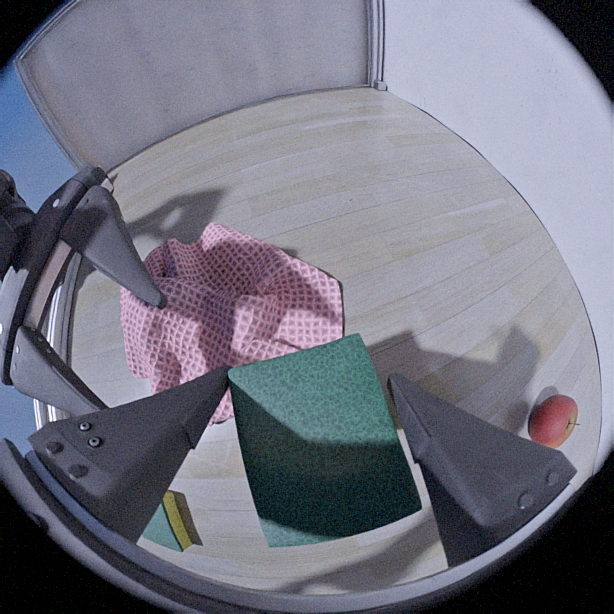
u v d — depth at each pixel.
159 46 0.242
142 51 0.232
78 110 0.257
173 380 0.175
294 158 0.309
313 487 0.051
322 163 0.295
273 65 0.391
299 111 0.400
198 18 0.217
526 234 0.202
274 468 0.057
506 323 0.161
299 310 0.197
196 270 0.226
